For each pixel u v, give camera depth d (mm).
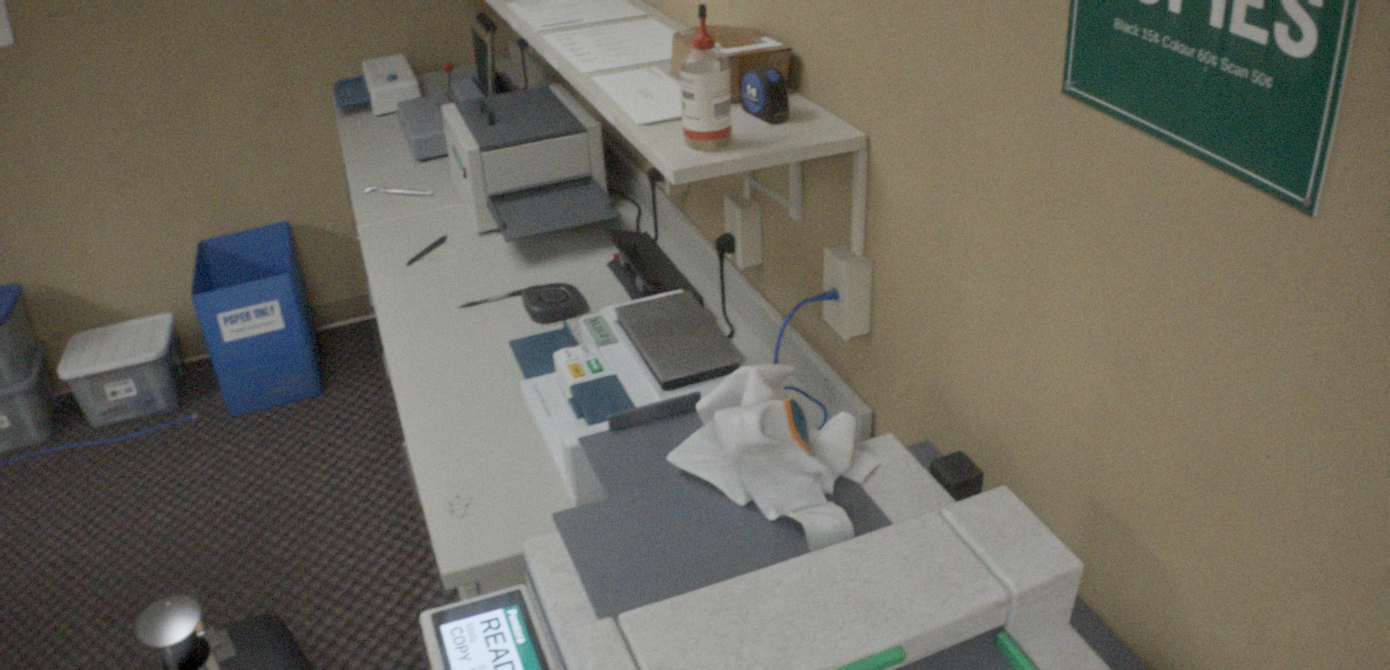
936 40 1088
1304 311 702
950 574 884
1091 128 889
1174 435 874
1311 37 630
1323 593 730
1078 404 1004
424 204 2335
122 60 2897
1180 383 853
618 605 979
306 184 3350
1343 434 687
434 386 1675
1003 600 857
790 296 1651
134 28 2868
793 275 1620
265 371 3119
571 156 2156
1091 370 972
